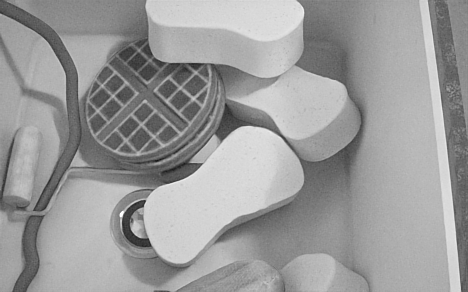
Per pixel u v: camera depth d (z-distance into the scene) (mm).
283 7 792
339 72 919
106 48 937
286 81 803
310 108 770
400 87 634
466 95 1572
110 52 934
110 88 855
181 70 830
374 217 703
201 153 862
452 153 1503
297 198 834
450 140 1518
